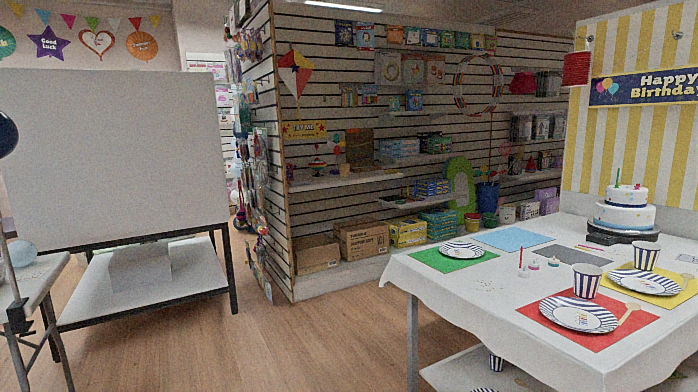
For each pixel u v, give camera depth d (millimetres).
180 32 4486
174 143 2081
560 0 5307
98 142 1912
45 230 1872
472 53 3631
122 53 4629
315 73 2880
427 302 1256
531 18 6266
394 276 1433
